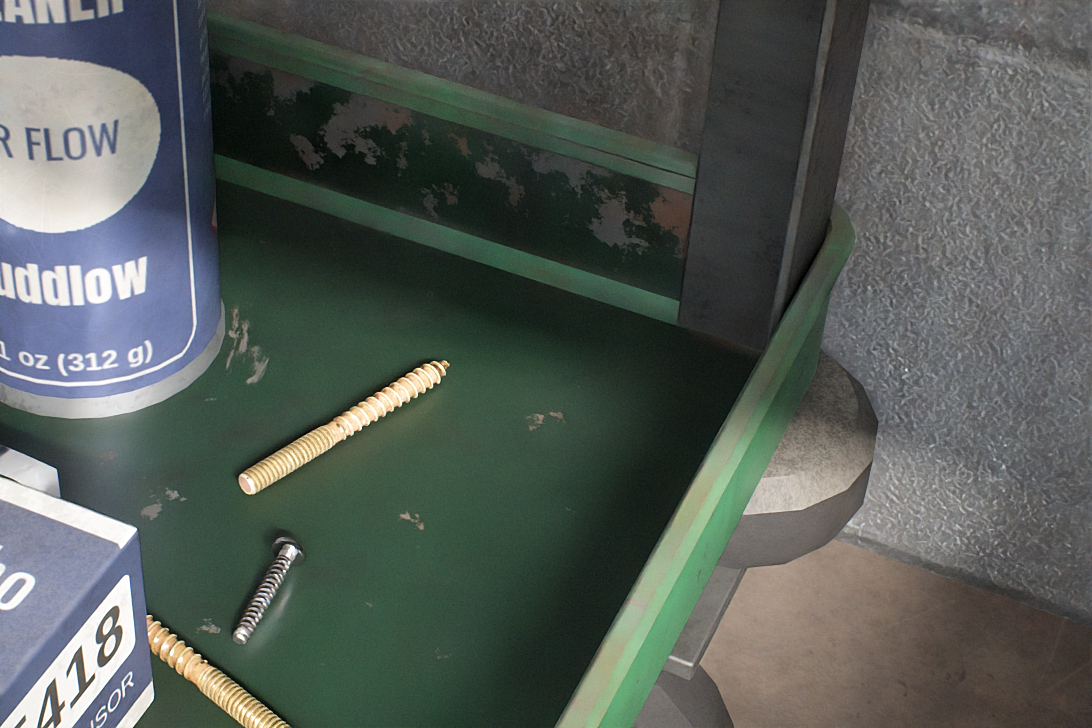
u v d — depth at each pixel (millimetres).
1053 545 687
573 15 639
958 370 660
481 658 450
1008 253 627
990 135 606
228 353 519
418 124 538
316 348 522
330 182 563
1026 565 697
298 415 503
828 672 679
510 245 550
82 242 465
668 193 519
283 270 544
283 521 477
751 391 451
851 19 448
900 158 622
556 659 451
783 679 676
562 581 468
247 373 514
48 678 386
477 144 534
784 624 694
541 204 538
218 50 551
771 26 474
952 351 657
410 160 547
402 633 454
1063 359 642
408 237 558
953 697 675
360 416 497
